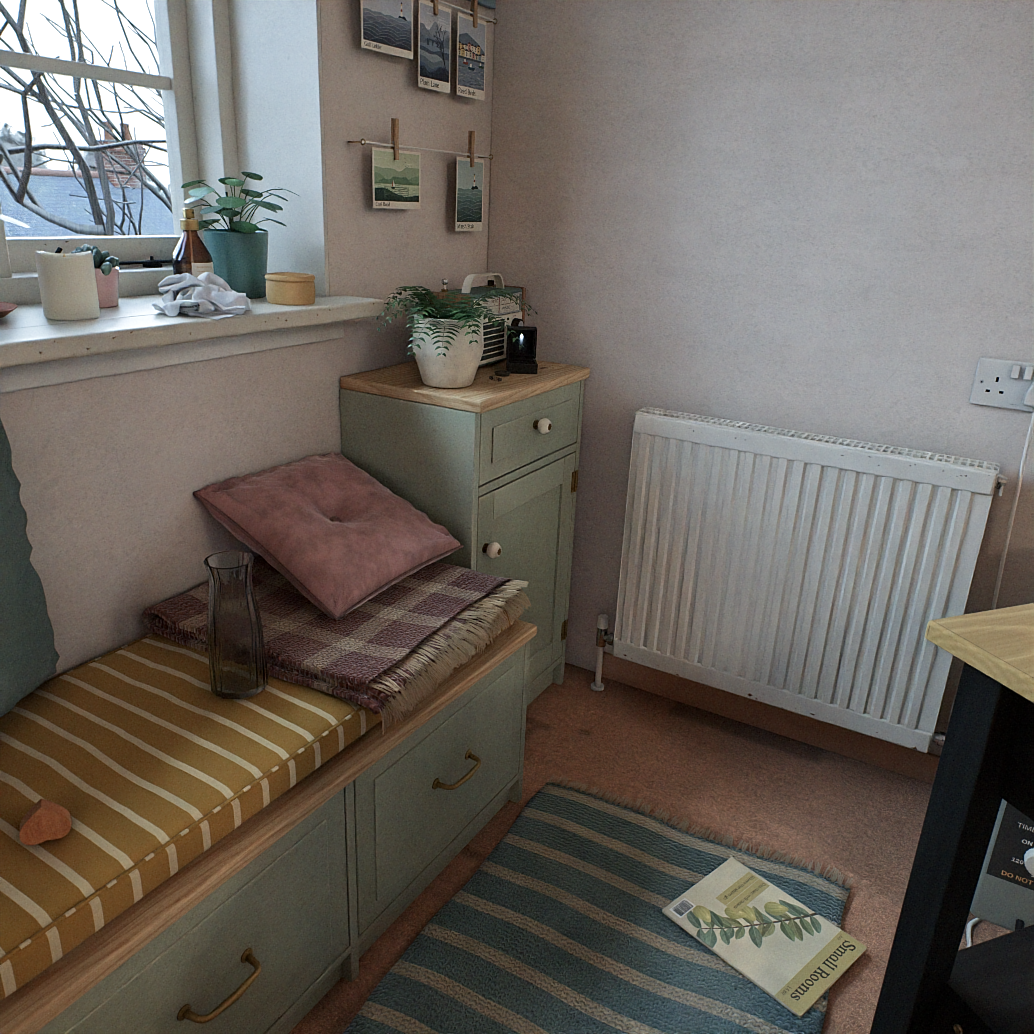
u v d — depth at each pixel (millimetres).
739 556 1900
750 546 1879
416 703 1385
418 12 1673
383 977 1385
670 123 1812
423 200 1866
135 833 985
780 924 1499
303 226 1651
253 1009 1159
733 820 1776
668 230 1877
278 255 1704
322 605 1404
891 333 1709
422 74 1719
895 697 1809
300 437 1694
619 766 1930
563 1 1854
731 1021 1326
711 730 2078
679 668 2057
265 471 1584
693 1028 1314
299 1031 1290
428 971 1386
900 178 1626
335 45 1557
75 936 889
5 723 1156
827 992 1381
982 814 643
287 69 1568
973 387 1654
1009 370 1615
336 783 1195
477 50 1856
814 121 1673
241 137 1668
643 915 1520
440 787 1457
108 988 933
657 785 1873
